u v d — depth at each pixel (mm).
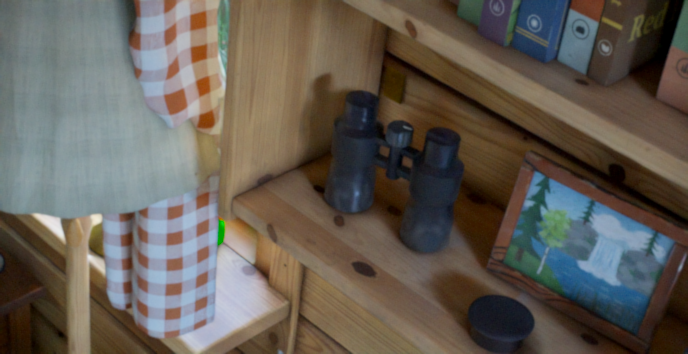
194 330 1373
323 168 1237
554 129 1131
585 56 866
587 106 835
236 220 1650
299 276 1491
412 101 1254
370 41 1224
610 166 1099
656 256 1026
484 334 1020
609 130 823
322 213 1172
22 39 1095
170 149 1182
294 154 1220
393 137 1109
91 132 1134
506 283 1115
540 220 1084
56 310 2047
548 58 880
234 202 1176
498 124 1186
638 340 1047
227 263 1565
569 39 871
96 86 1122
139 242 1283
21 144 1126
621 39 841
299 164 1235
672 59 834
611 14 835
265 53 1108
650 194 1079
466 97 1218
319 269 1116
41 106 1119
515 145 1173
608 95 851
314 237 1138
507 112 1165
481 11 908
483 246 1159
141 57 1121
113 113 1133
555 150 1154
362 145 1130
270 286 1537
